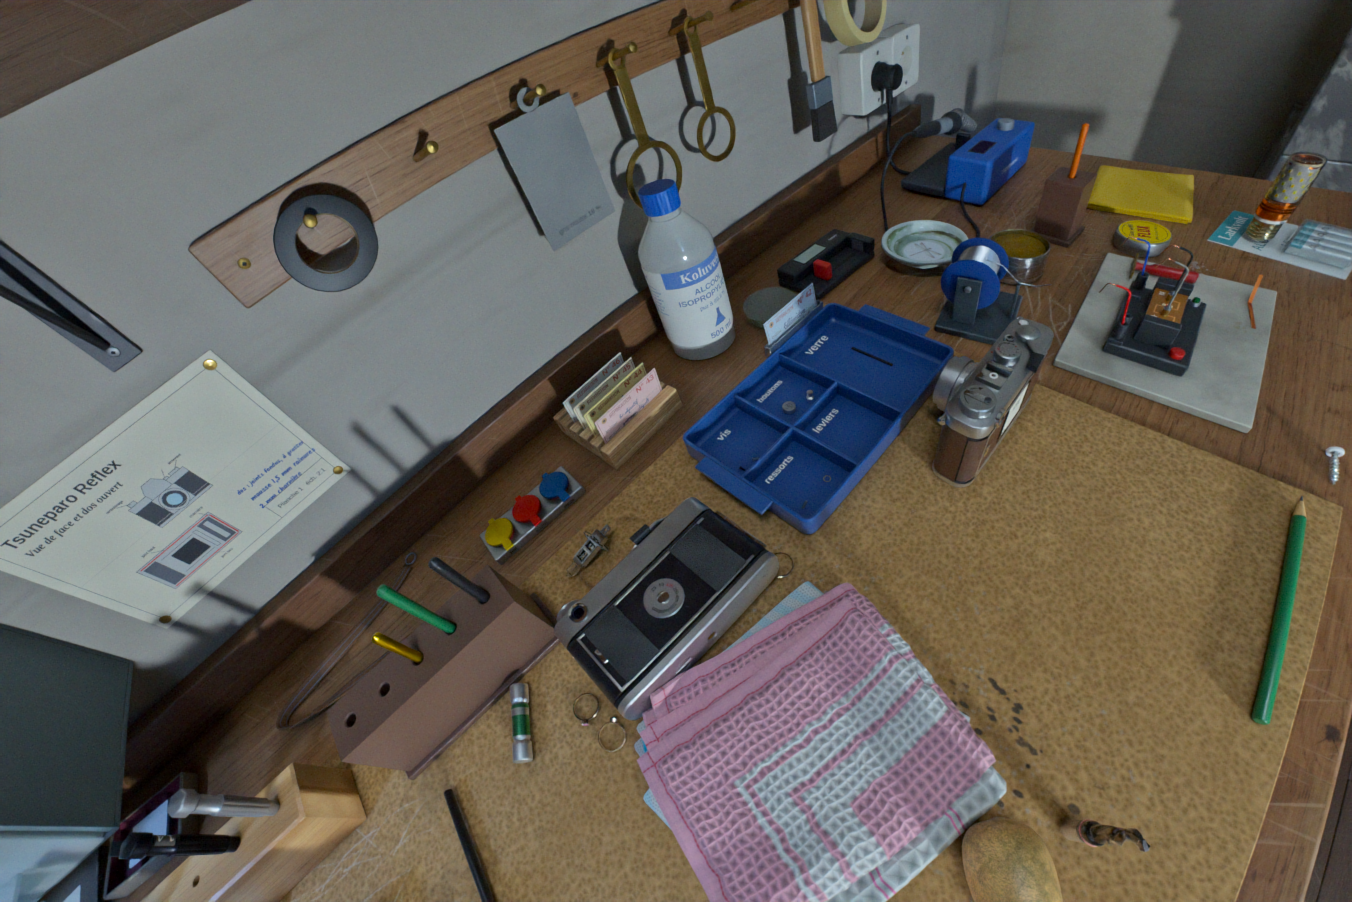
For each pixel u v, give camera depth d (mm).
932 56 701
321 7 246
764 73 499
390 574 437
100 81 200
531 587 384
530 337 469
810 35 454
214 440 312
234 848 244
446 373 425
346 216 272
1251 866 170
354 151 286
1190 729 207
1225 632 226
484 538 421
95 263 230
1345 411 278
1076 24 748
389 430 410
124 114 212
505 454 484
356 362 365
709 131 491
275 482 356
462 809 284
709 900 206
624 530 396
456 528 452
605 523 405
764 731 251
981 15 748
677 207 402
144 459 285
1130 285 384
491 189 375
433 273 376
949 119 560
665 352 531
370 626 404
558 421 475
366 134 297
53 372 235
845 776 225
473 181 362
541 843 261
